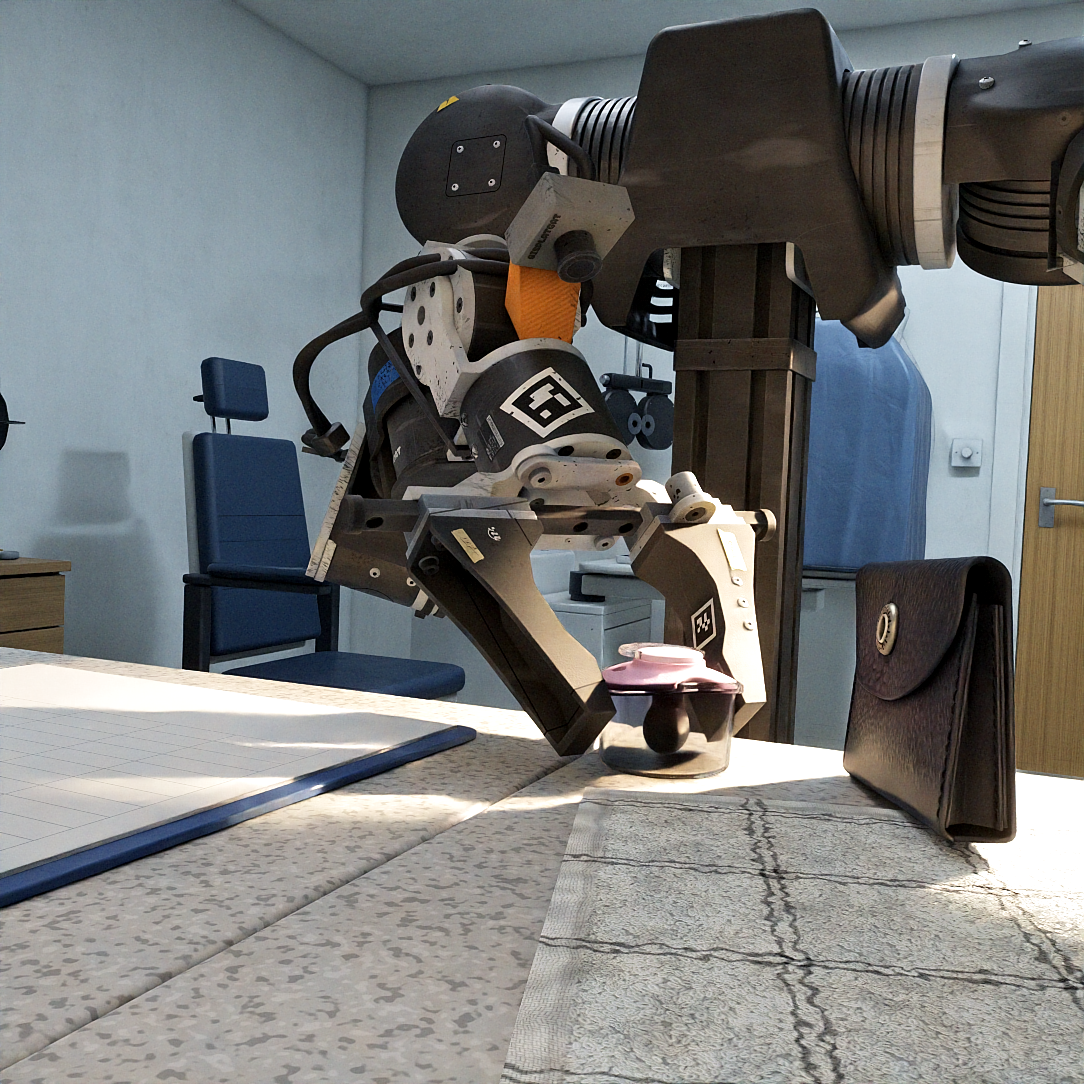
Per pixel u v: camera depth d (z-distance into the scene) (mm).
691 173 583
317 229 4133
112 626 3318
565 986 195
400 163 675
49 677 467
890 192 553
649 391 3701
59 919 227
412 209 661
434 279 457
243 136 3730
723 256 602
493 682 3290
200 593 2706
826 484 2875
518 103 647
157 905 236
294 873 258
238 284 3748
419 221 657
